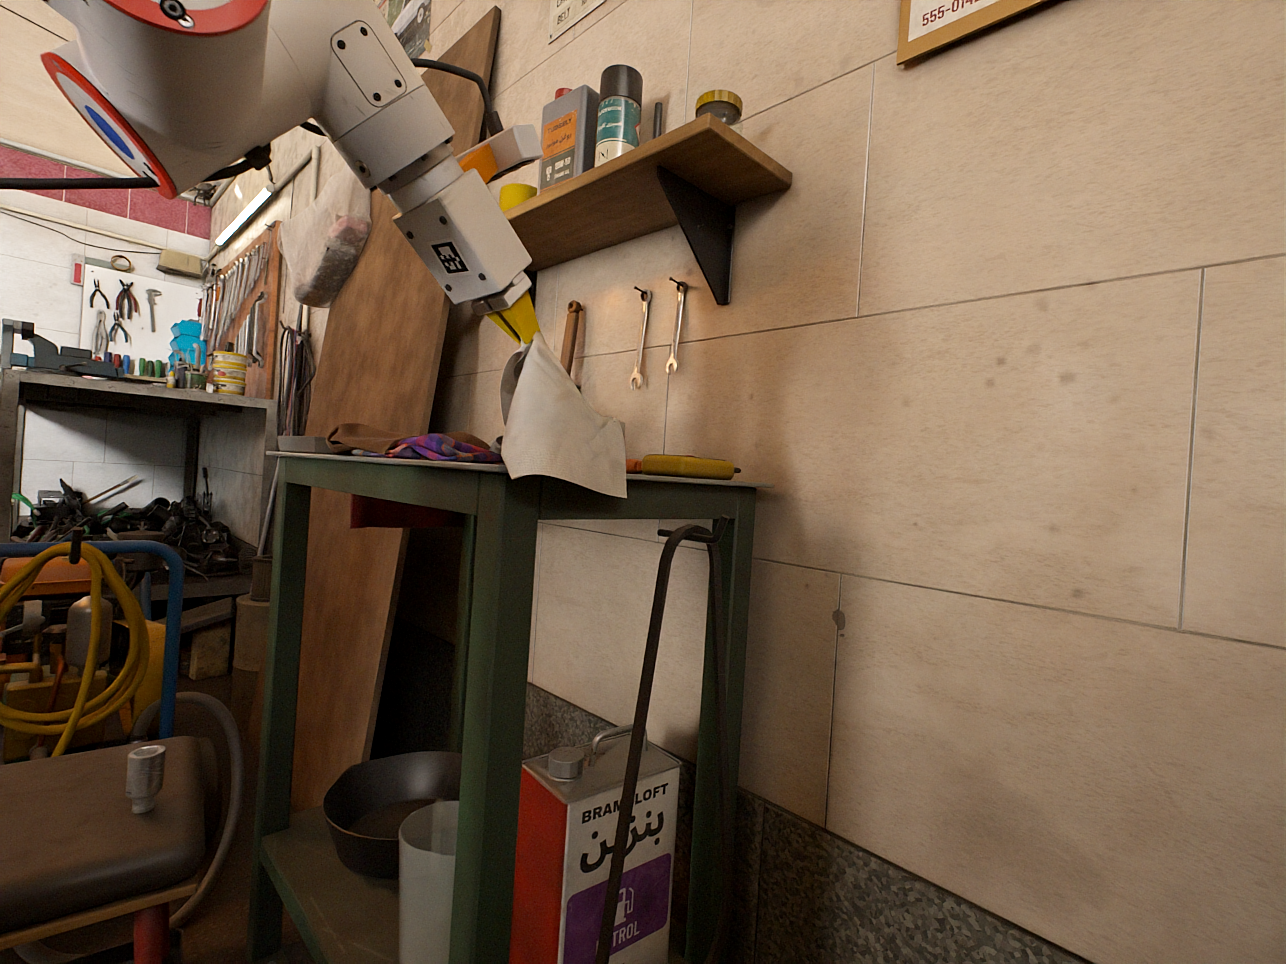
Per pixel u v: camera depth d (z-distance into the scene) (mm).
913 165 682
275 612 964
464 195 459
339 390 1633
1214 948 485
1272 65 485
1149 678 520
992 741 601
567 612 1080
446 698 1354
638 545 962
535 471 487
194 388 2200
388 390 1400
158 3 250
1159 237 529
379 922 799
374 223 1650
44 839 615
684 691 881
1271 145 483
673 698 896
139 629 1019
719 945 669
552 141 991
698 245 815
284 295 2426
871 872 672
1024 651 585
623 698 970
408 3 1690
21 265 3072
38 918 562
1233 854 480
